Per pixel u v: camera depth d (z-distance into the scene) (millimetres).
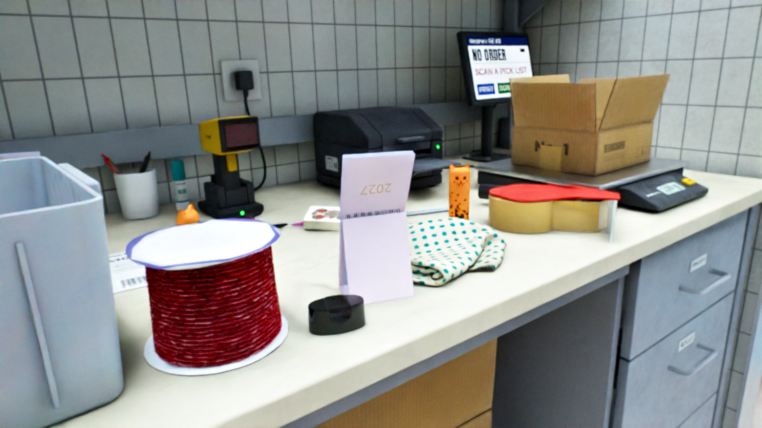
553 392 1001
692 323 1025
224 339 458
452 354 598
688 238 928
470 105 1303
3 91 865
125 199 935
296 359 473
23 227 346
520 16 1496
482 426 963
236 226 527
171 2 993
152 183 951
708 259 1008
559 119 974
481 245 692
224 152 863
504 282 626
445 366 854
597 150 932
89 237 375
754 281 1181
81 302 381
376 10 1276
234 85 1090
